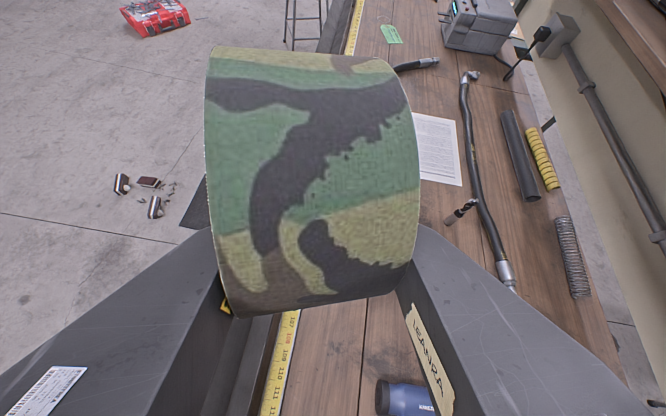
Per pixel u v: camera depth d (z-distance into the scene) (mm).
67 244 1295
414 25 980
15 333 1100
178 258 81
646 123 489
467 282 77
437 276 78
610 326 1418
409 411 367
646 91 499
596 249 1650
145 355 54
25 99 1695
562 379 53
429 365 70
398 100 79
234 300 77
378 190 73
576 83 659
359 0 1012
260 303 82
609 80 576
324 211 70
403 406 369
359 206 73
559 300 518
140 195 1466
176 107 1813
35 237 1294
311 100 72
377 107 76
